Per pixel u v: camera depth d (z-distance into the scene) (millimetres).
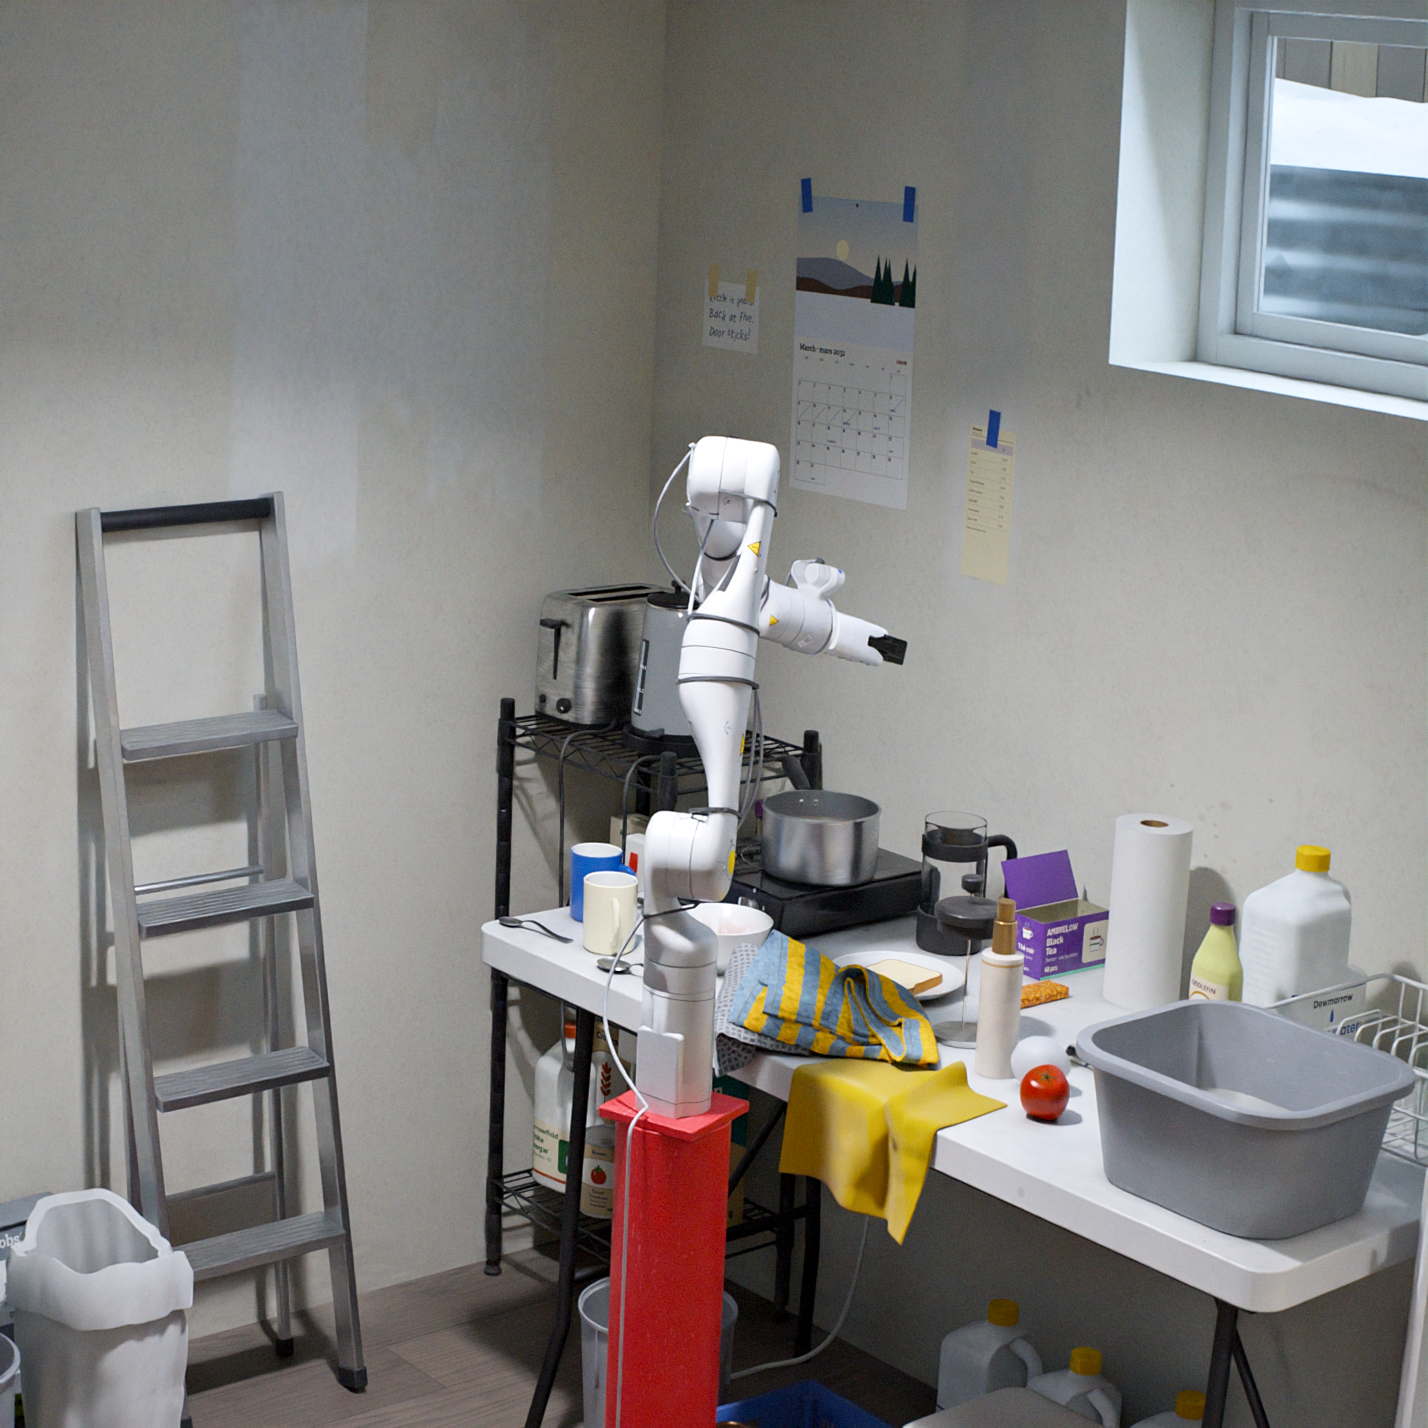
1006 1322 4311
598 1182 4895
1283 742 3987
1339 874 3935
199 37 4299
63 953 4489
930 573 4508
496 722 4929
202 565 4503
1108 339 4152
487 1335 4860
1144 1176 3361
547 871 5067
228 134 4367
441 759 4873
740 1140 4855
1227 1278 3210
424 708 4829
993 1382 4306
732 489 3529
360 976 4860
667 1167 3569
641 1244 3603
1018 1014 3745
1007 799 4435
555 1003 5140
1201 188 4210
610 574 5018
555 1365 4413
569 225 4808
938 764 4547
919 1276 4722
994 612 4408
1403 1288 3924
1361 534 3832
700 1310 3627
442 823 4902
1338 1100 3235
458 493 4781
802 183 4624
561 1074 4976
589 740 5065
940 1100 3658
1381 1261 3305
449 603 4816
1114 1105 3374
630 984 4073
